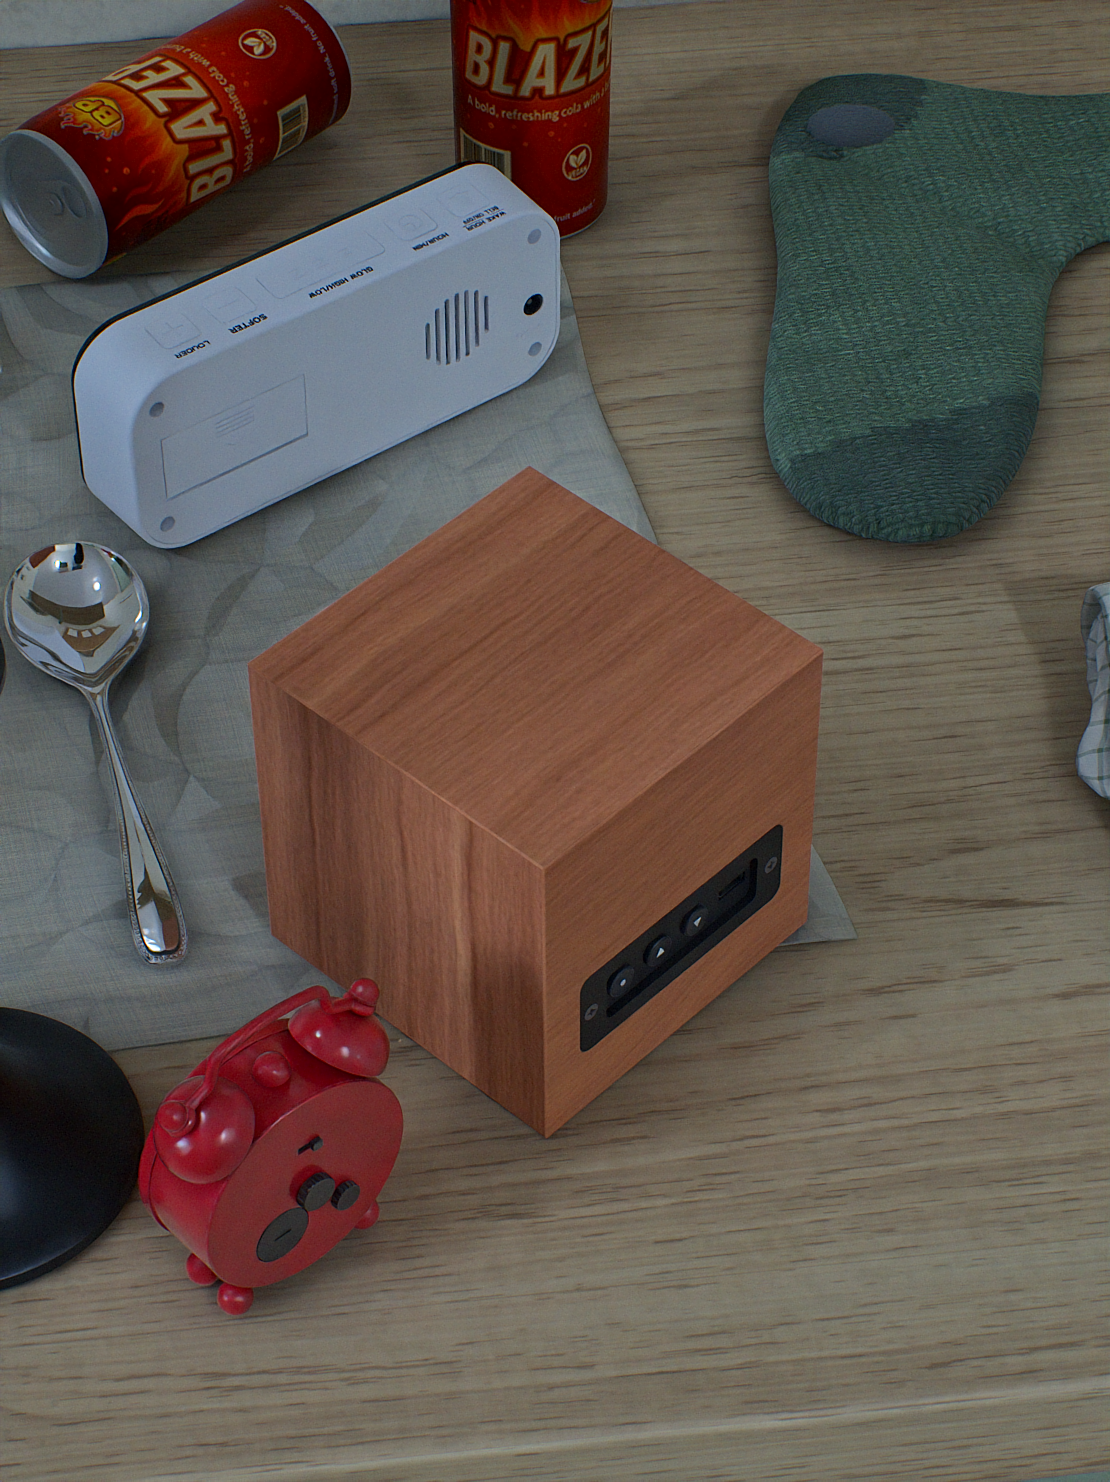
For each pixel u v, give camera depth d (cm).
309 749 98.6
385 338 118.2
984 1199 99.6
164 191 126.2
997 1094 102.2
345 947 103.2
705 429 122.2
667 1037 103.6
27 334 125.5
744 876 102.6
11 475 120.4
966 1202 99.6
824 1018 104.1
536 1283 97.6
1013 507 119.5
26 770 110.9
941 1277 97.8
